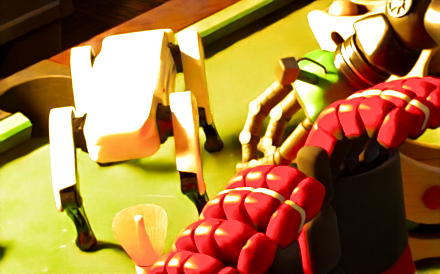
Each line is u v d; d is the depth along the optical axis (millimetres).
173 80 1597
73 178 1477
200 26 2096
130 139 1456
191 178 1463
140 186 1704
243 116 1852
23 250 1597
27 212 1688
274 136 1342
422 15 1187
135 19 2174
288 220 965
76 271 1530
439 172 1376
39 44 3923
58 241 1604
